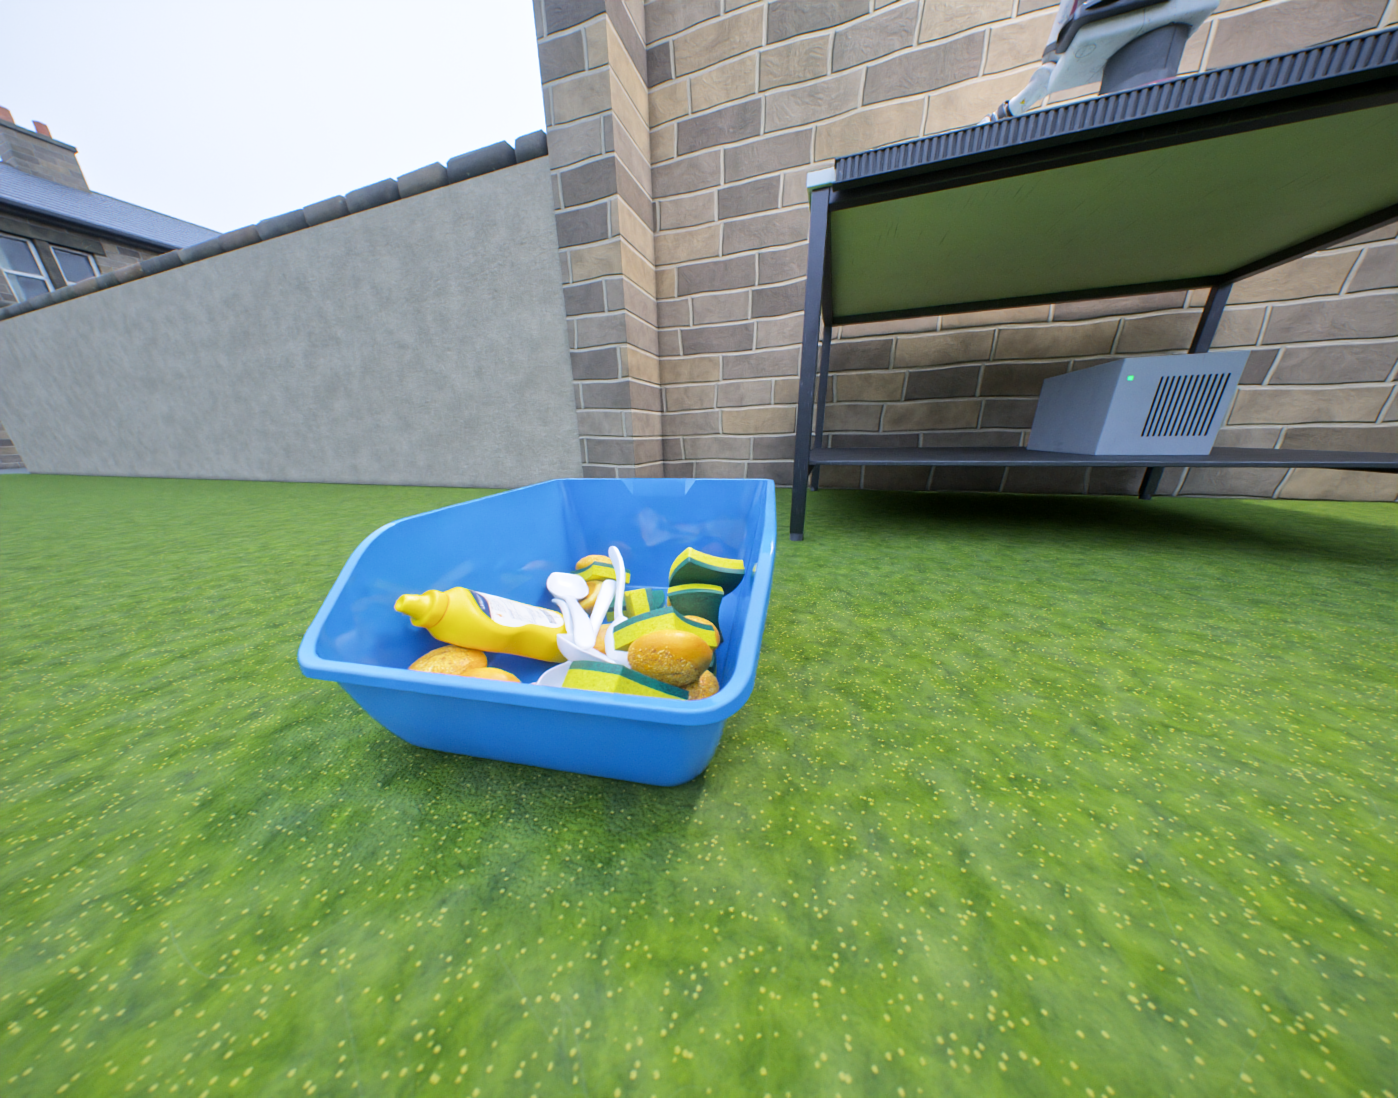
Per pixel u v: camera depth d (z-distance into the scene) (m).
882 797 0.305
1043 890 0.241
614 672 0.294
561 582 0.628
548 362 1.924
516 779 0.328
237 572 0.872
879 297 1.449
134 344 3.023
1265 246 1.096
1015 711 0.395
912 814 0.291
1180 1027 0.185
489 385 2.078
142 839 0.284
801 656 0.500
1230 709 0.392
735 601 0.655
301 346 2.442
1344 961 0.207
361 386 2.382
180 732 0.389
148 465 3.541
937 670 0.465
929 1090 0.169
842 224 0.937
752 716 0.395
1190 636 0.530
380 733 0.382
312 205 2.080
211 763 0.350
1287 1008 0.191
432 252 1.943
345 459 2.638
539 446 2.095
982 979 0.203
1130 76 0.693
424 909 0.238
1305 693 0.413
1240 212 0.918
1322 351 1.334
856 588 0.715
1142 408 0.937
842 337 1.776
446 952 0.218
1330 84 0.556
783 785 0.317
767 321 1.854
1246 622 0.564
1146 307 1.437
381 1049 0.183
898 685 0.439
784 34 1.525
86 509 1.804
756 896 0.241
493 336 1.978
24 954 0.220
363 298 2.170
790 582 0.750
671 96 1.704
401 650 0.387
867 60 1.473
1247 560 0.822
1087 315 1.494
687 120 1.712
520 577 0.573
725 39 1.587
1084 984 0.200
